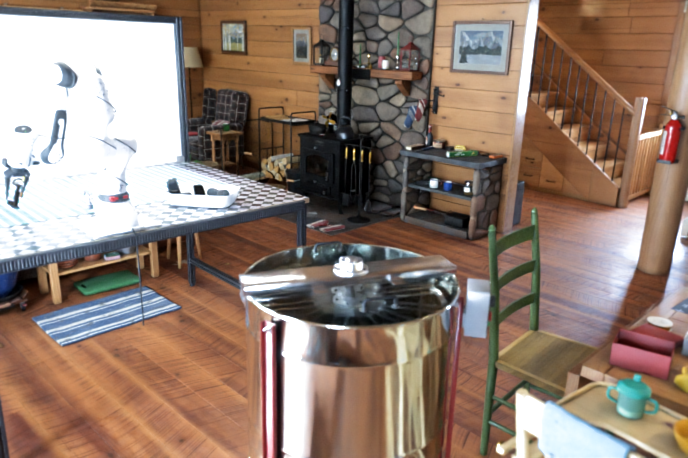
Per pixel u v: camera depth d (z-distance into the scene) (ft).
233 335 11.776
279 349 5.203
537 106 23.457
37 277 14.340
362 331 4.927
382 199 21.708
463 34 18.231
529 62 17.354
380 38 20.312
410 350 5.129
